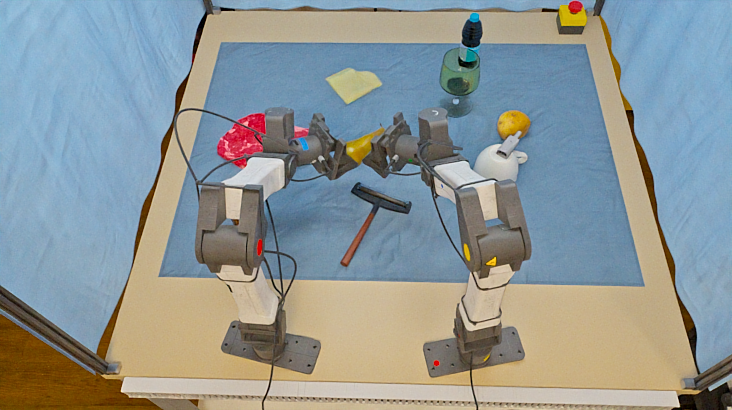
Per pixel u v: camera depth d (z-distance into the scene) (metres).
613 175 1.377
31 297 0.952
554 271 1.240
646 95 1.404
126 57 1.262
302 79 1.577
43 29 0.964
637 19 1.463
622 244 1.273
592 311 1.189
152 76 1.381
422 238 1.293
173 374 1.135
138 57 1.309
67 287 1.048
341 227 1.313
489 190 0.856
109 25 1.187
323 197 1.360
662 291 1.210
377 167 1.212
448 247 1.278
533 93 1.530
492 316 0.984
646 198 1.340
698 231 1.150
